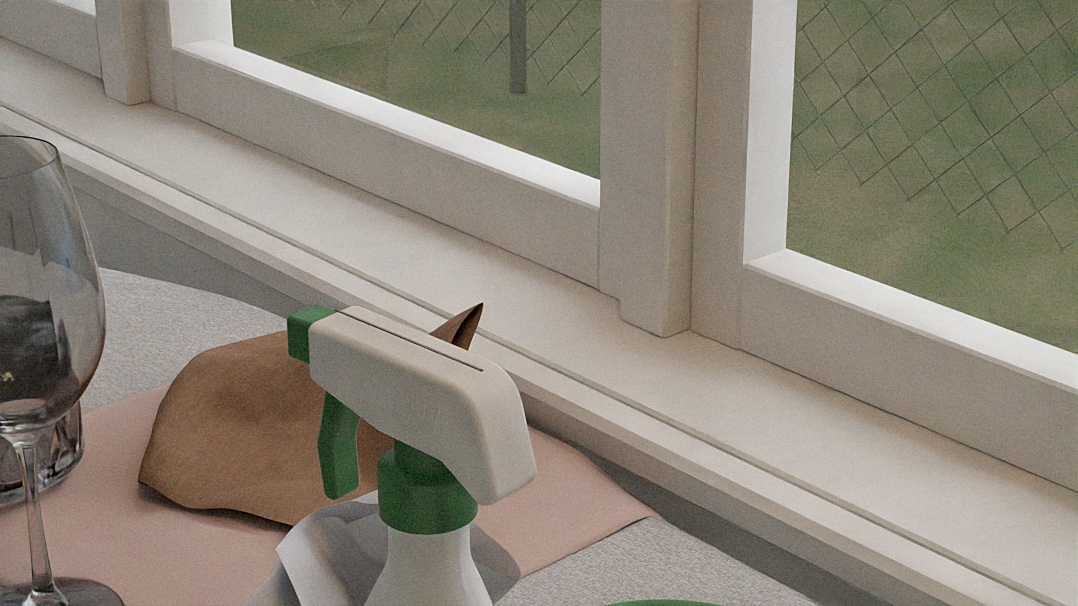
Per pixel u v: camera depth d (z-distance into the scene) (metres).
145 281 1.268
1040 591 0.874
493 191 1.255
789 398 1.059
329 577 0.824
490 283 1.213
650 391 1.068
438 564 0.647
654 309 1.132
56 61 1.687
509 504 0.990
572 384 1.077
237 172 1.412
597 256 1.192
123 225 1.437
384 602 0.657
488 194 1.260
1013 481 0.970
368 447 1.024
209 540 0.955
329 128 1.384
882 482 0.969
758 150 1.076
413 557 0.646
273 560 0.938
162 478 0.988
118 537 0.958
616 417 1.039
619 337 1.136
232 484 1.002
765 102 1.068
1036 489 0.962
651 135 1.093
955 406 1.002
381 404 0.634
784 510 0.947
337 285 1.212
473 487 0.618
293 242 1.285
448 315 1.170
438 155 1.291
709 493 0.981
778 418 1.036
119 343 1.176
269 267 1.258
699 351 1.117
